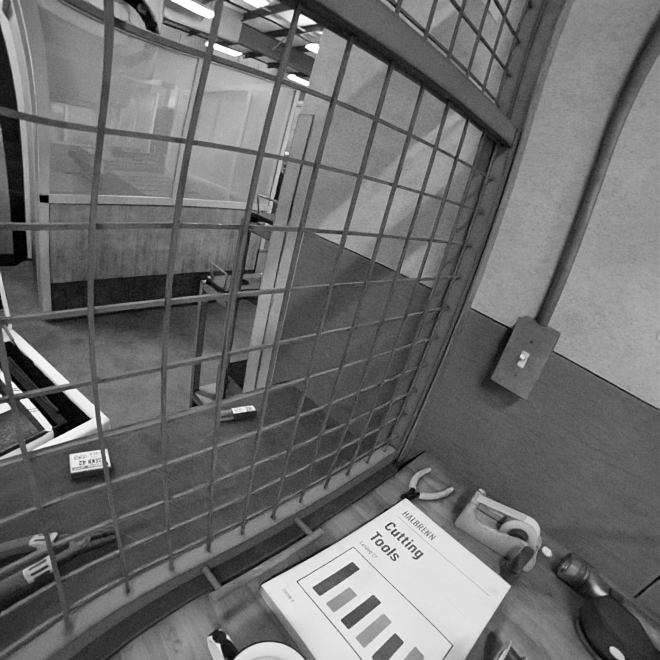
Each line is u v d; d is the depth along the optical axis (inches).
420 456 28.11
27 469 7.63
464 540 21.06
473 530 21.22
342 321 33.64
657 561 18.19
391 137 27.69
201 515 14.11
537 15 16.43
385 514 20.96
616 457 19.37
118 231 93.49
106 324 97.07
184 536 16.90
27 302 93.73
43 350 77.59
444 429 27.92
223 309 126.85
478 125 15.83
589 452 20.54
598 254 19.18
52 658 10.54
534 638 15.62
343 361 16.19
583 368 20.69
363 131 29.36
